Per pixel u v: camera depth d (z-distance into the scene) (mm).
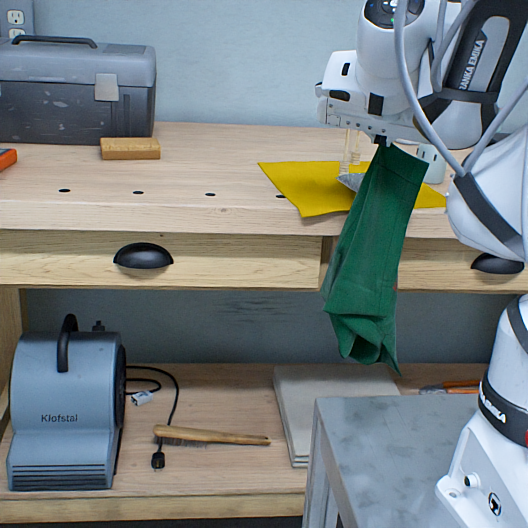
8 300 1728
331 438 886
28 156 1355
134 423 1658
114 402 1471
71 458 1404
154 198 1177
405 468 842
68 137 1437
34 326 1894
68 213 1144
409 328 2016
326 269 1309
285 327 1974
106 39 1623
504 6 689
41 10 1584
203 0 1610
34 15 1587
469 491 786
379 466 842
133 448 1576
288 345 1998
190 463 1542
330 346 2013
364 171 1403
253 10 1630
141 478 1489
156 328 1934
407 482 820
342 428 906
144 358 1968
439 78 783
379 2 843
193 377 1851
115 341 1499
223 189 1244
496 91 790
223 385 1826
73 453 1415
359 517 764
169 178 1283
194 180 1282
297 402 1690
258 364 1929
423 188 1320
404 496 798
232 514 1519
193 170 1339
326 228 1200
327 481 986
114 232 1224
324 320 1977
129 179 1263
